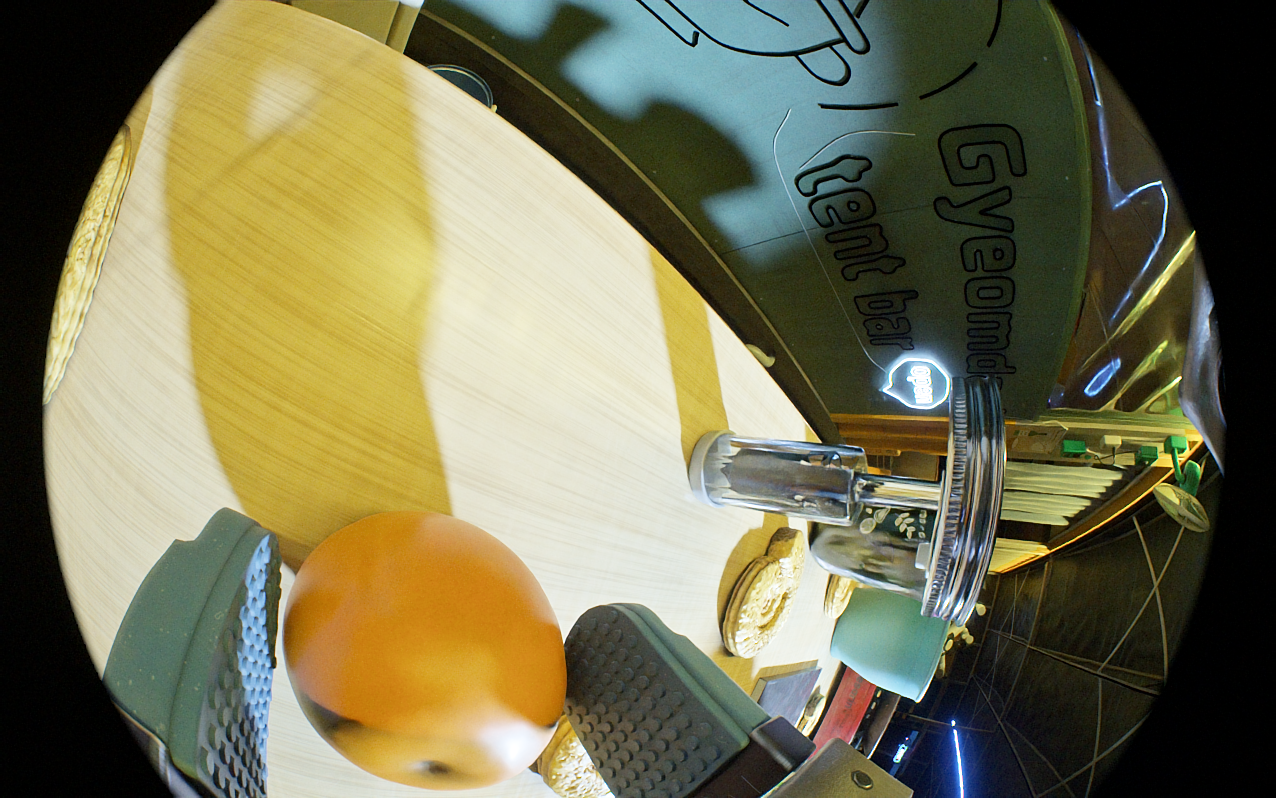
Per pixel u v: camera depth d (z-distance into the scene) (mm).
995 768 1030
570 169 822
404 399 91
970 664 3742
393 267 85
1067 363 623
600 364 137
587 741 63
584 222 128
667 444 162
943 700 3752
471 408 105
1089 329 1243
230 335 53
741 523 209
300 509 69
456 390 101
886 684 325
